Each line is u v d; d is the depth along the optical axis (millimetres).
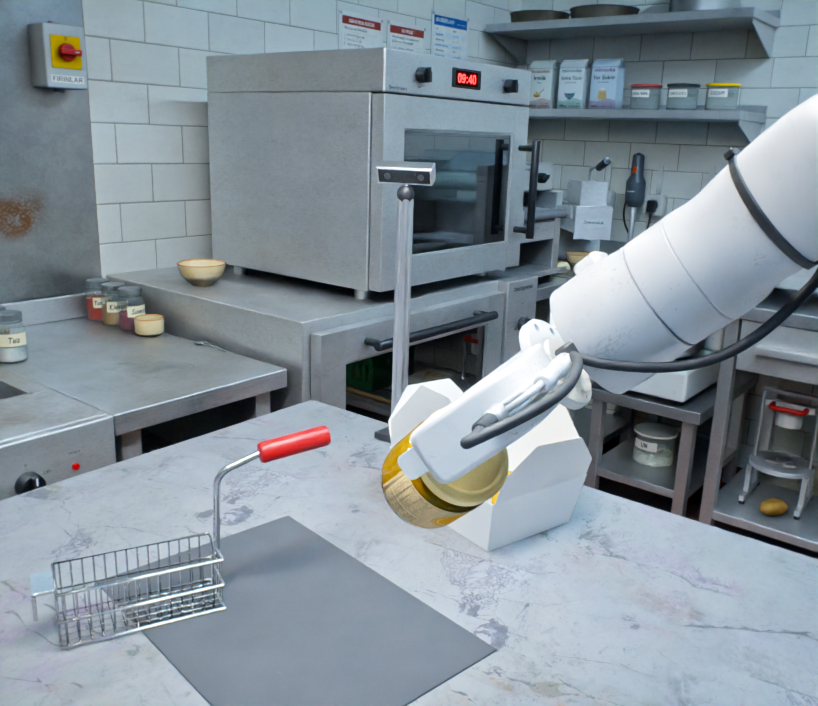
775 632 851
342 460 1255
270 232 1996
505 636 827
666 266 424
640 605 891
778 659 806
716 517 2550
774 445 3050
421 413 1041
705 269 413
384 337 1808
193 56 2188
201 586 892
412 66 1745
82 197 2015
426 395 1022
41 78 1837
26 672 746
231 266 2278
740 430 3070
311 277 1933
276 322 1693
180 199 2241
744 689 759
